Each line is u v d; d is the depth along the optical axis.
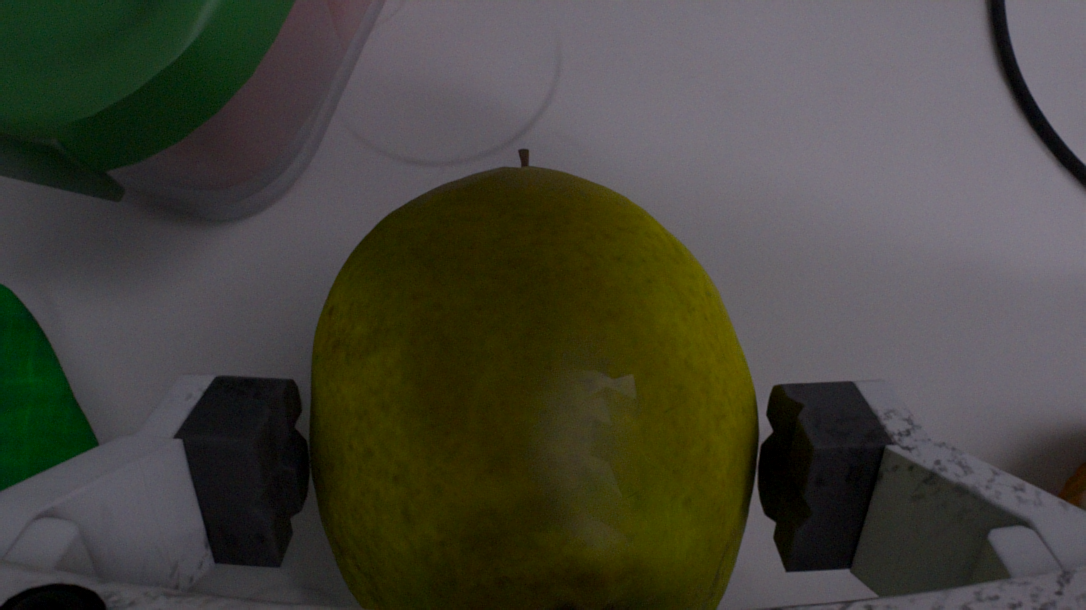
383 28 0.185
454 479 0.072
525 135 0.170
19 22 0.118
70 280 0.172
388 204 0.167
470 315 0.077
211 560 0.085
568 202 0.088
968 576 0.071
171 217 0.174
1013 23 0.167
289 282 0.164
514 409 0.072
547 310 0.077
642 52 0.174
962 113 0.160
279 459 0.092
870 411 0.086
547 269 0.080
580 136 0.168
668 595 0.072
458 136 0.171
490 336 0.076
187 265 0.168
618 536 0.069
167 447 0.077
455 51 0.180
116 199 0.126
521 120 0.171
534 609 0.071
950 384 0.140
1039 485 0.131
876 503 0.081
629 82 0.171
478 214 0.087
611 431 0.073
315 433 0.091
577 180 0.094
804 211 0.156
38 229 0.178
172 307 0.165
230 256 0.168
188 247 0.170
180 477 0.079
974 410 0.138
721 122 0.165
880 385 0.092
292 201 0.171
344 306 0.089
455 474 0.072
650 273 0.083
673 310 0.081
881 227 0.153
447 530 0.072
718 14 0.176
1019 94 0.157
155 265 0.170
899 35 0.169
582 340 0.075
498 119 0.172
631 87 0.171
